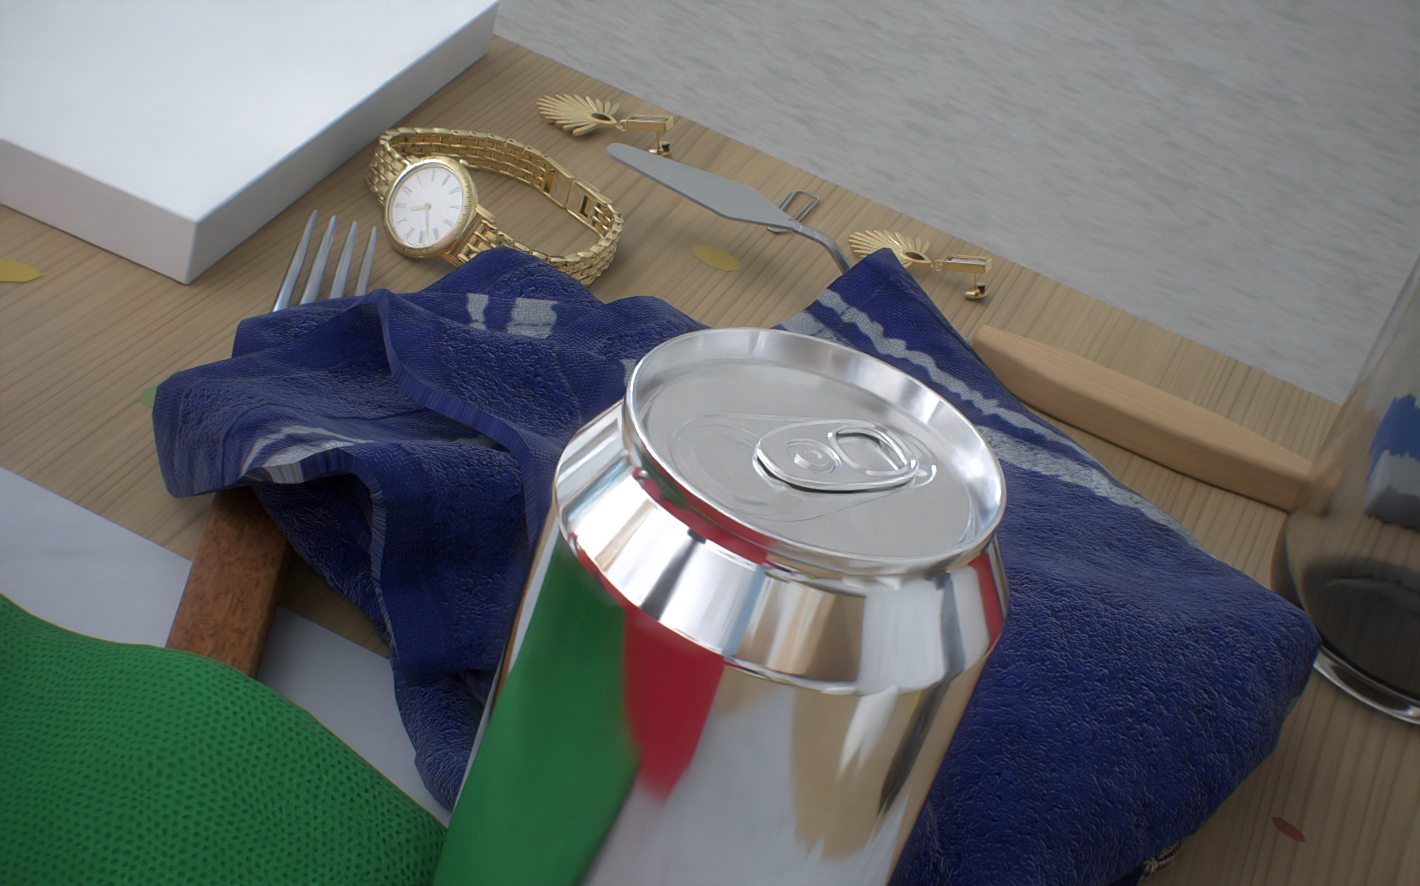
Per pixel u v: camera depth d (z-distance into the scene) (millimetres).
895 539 304
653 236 627
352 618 459
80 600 437
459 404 445
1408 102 1322
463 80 674
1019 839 421
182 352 519
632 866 313
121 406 496
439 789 405
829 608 294
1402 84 1318
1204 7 1341
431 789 410
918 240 663
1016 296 658
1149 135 1385
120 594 442
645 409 318
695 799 305
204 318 533
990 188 1437
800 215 662
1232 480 596
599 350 504
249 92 591
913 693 300
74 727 388
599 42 1492
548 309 517
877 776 308
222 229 548
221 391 458
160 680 395
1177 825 438
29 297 520
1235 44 1343
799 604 293
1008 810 424
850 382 336
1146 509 533
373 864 382
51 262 534
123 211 538
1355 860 485
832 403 329
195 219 533
